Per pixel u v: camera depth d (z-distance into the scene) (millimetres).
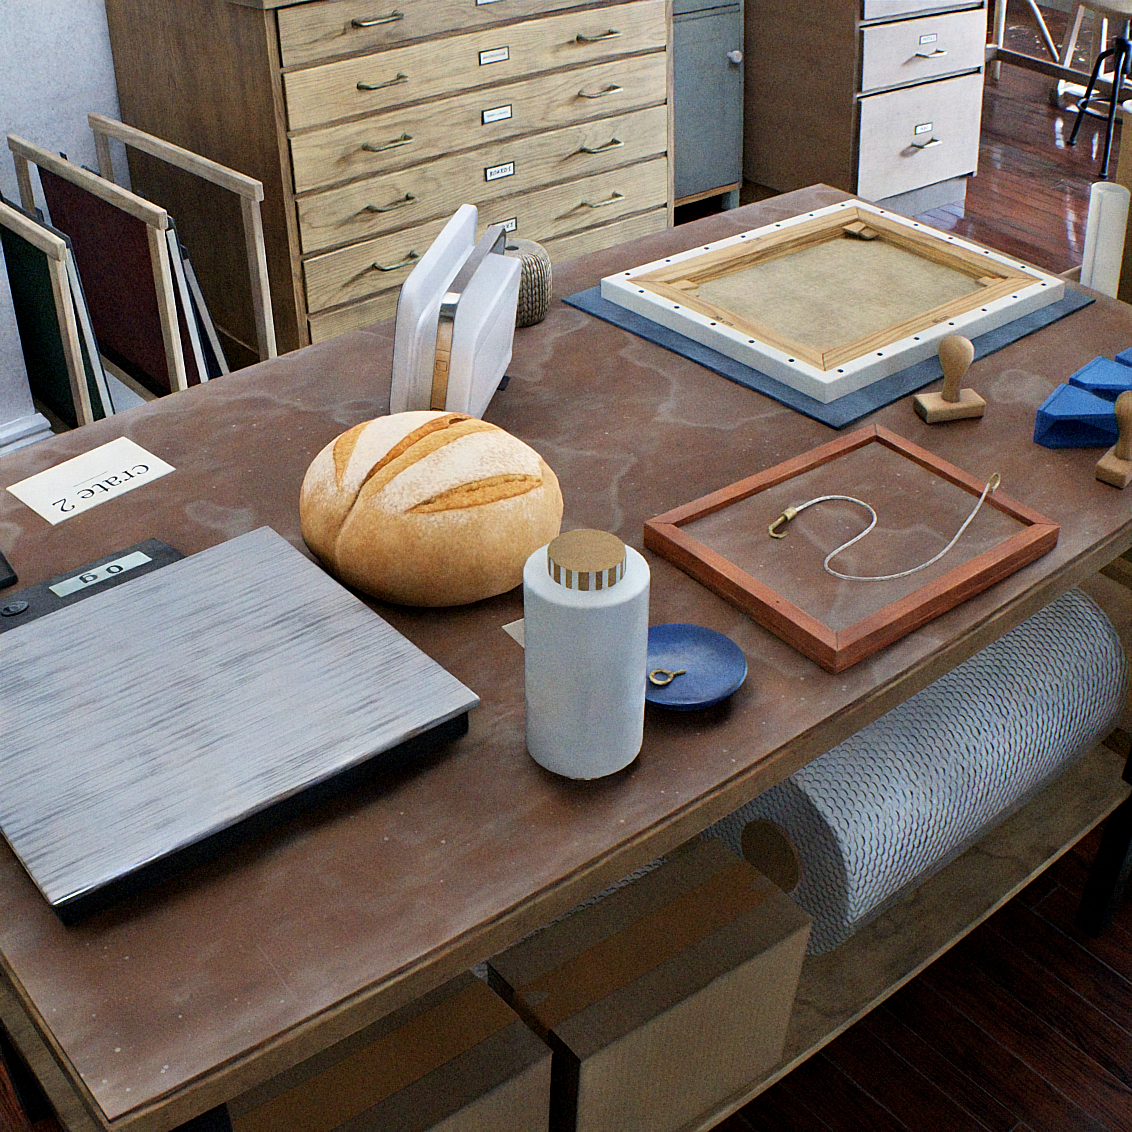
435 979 793
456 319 1157
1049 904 1708
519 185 2942
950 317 1323
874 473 1115
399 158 2756
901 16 3273
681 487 1147
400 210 2814
